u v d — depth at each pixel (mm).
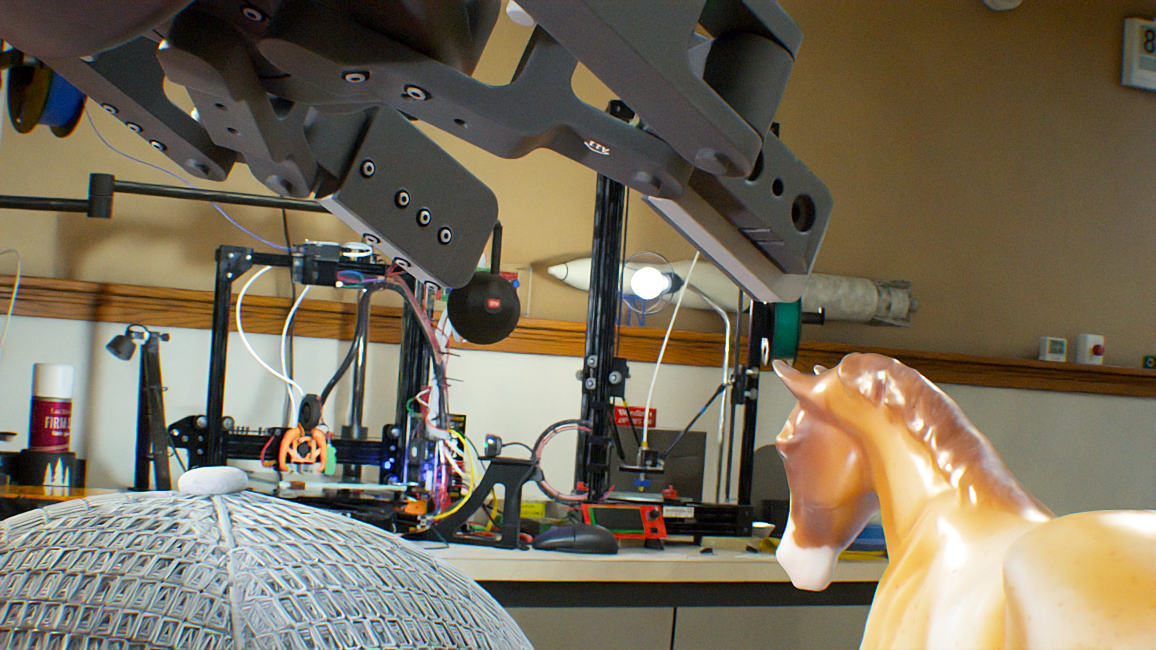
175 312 3950
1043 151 5331
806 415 494
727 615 4641
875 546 3716
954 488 440
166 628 462
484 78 4475
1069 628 353
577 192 4600
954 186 5172
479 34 348
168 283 4112
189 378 3976
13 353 3794
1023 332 5302
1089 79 5418
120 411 3904
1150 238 5546
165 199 4105
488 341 2739
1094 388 5216
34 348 3815
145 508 513
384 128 420
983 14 5217
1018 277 5290
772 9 333
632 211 4676
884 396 469
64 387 3343
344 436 3568
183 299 3939
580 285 4486
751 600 3518
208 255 4155
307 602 477
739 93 331
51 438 3332
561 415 4409
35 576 480
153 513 518
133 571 477
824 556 495
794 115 4907
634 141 344
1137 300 5523
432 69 338
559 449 4407
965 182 5191
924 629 427
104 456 3889
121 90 400
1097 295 5442
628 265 4538
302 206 2568
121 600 468
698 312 4773
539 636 4389
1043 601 360
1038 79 5320
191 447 3409
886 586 446
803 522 496
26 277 3774
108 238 4045
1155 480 5355
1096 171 5434
